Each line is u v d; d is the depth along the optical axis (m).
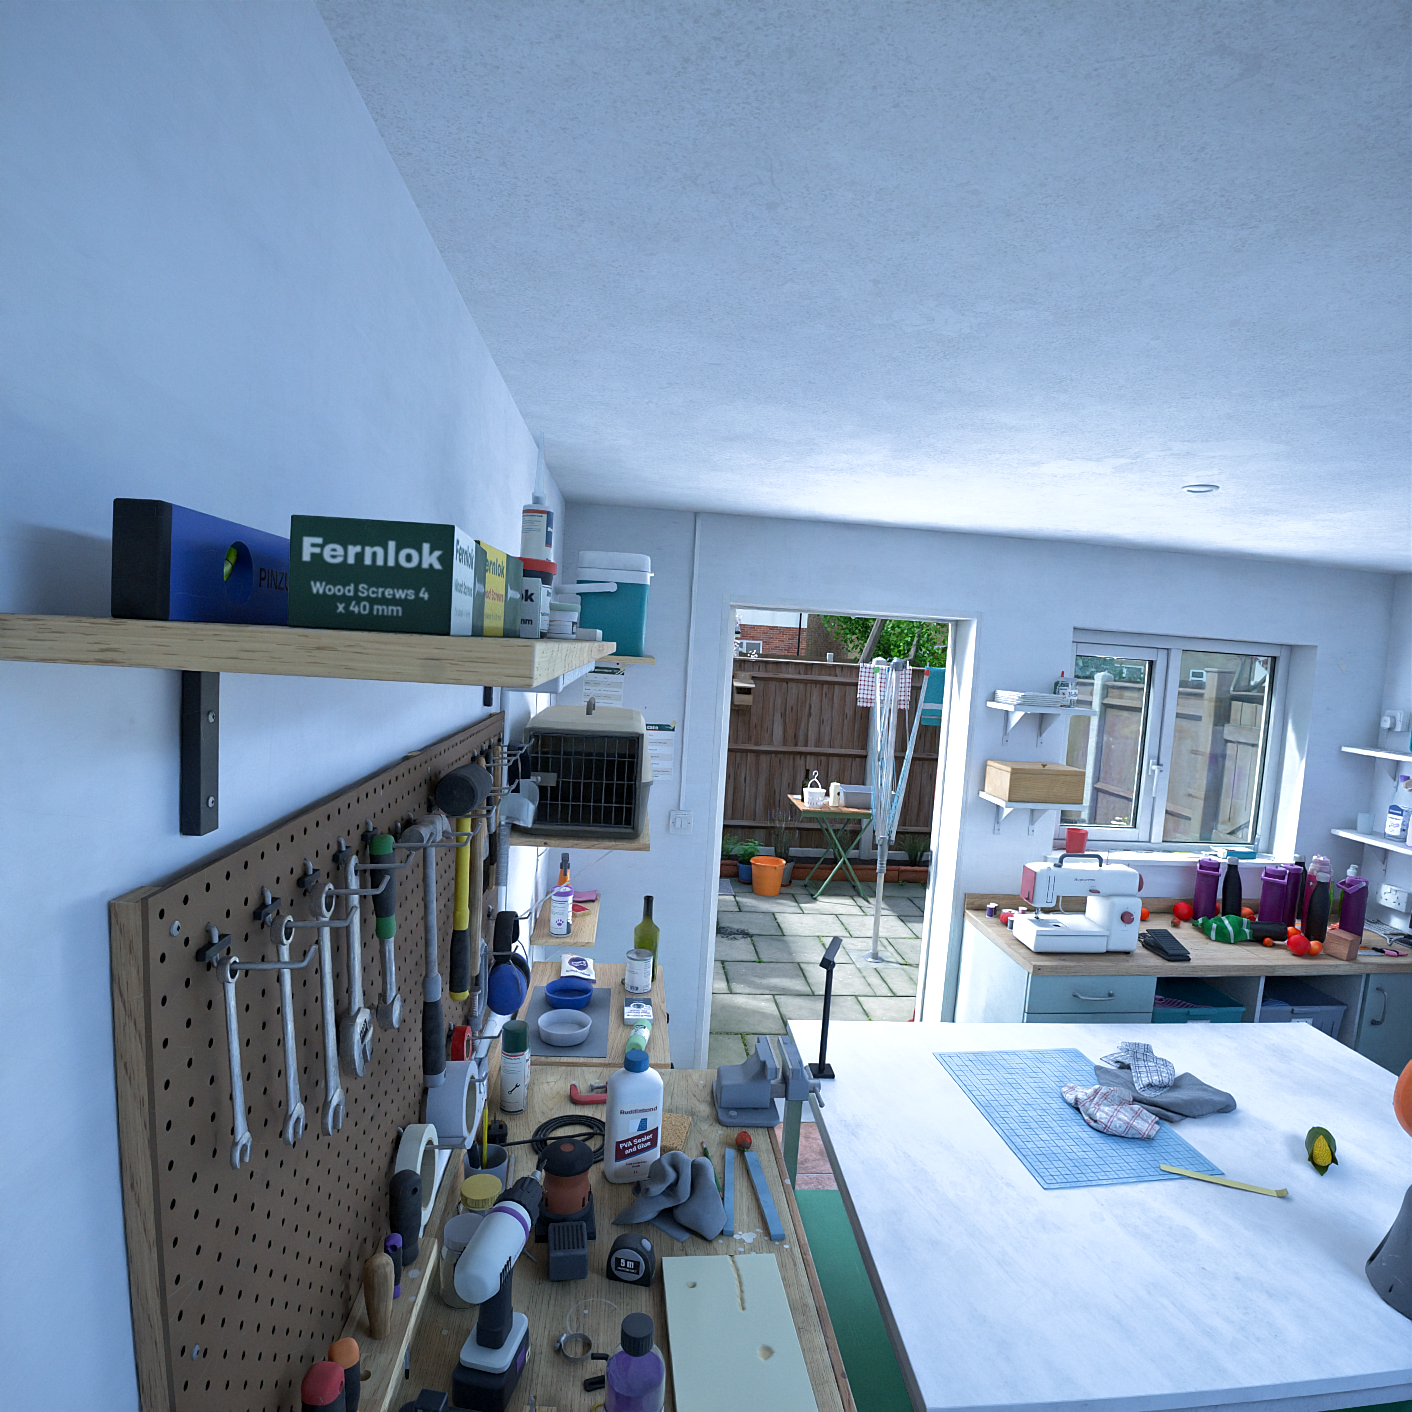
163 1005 0.440
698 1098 1.750
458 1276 0.939
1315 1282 1.393
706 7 0.585
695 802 3.052
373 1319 0.742
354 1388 0.645
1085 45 0.591
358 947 0.725
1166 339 1.135
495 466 1.513
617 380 1.506
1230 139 0.683
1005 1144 1.828
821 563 3.016
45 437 0.358
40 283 0.345
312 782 0.714
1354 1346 1.241
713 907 3.376
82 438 0.384
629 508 2.942
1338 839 3.292
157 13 0.403
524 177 0.836
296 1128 0.583
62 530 0.375
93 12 0.354
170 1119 0.447
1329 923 3.164
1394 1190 1.662
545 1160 1.194
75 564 0.386
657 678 3.002
